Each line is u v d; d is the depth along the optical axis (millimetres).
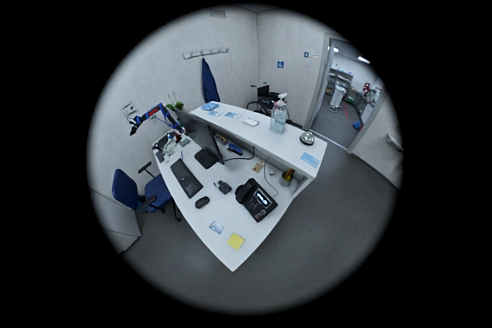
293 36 951
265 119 651
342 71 2885
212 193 684
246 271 784
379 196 967
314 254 797
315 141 498
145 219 1141
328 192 1271
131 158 980
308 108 1834
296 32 860
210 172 794
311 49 970
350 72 2610
